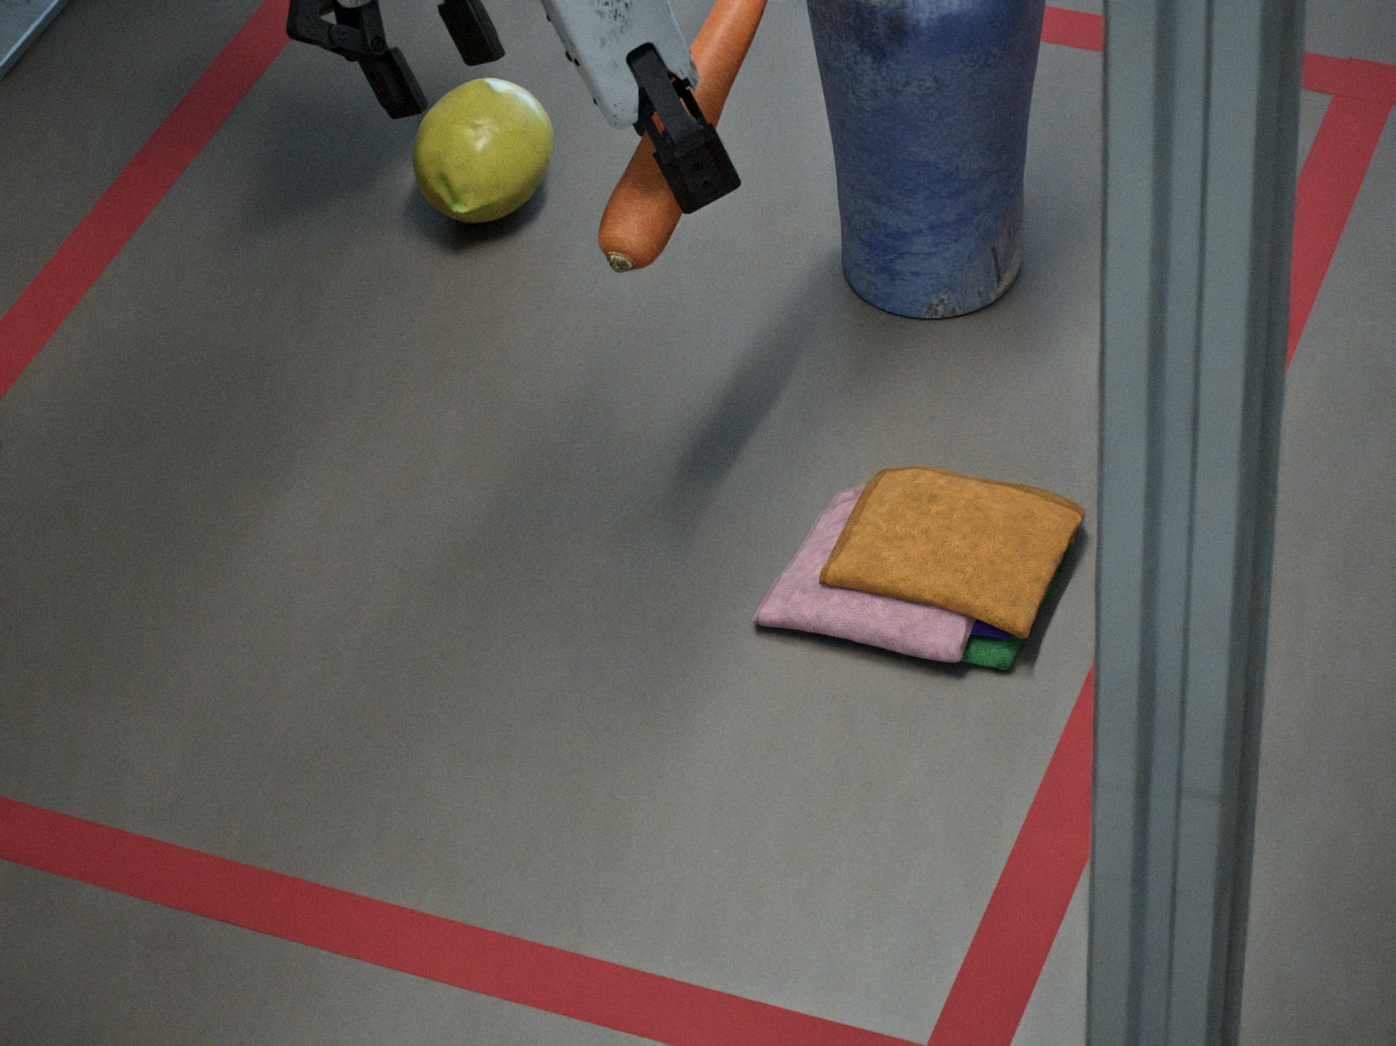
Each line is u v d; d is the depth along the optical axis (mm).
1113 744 743
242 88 2139
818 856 1669
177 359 1960
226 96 2135
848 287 1967
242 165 2084
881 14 1793
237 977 1638
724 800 1698
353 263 2011
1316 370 1893
